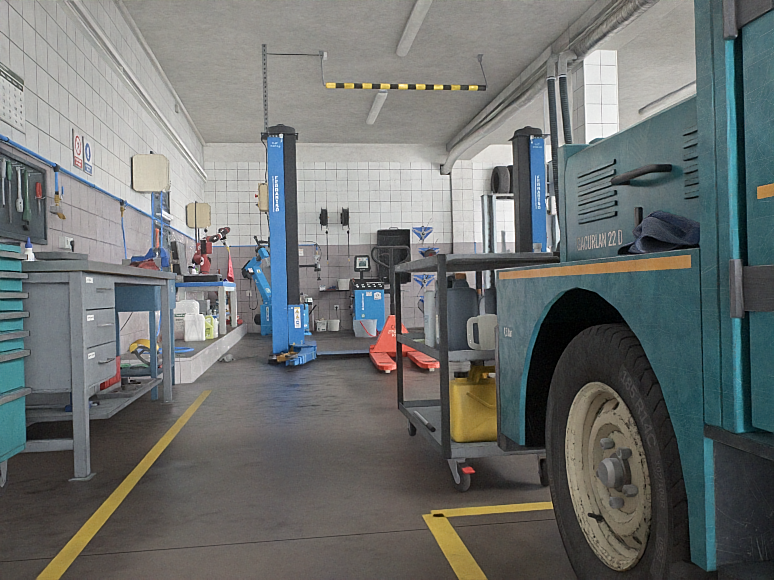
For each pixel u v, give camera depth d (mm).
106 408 3400
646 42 7676
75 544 2003
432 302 2869
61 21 4651
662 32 7381
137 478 2709
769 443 873
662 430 1188
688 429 1044
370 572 1752
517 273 1815
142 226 7021
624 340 1341
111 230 5804
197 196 11256
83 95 5108
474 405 2599
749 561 1016
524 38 7452
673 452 1166
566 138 6703
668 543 1170
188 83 8730
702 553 1016
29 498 2480
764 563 1006
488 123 9649
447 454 2377
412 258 12768
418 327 12681
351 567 1787
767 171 868
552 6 6615
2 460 2383
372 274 12661
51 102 4412
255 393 4917
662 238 1207
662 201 1482
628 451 1405
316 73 8464
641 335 1177
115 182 5979
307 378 5686
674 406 1081
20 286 2571
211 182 12251
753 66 889
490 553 1856
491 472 2664
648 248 1230
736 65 933
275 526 2115
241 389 5140
